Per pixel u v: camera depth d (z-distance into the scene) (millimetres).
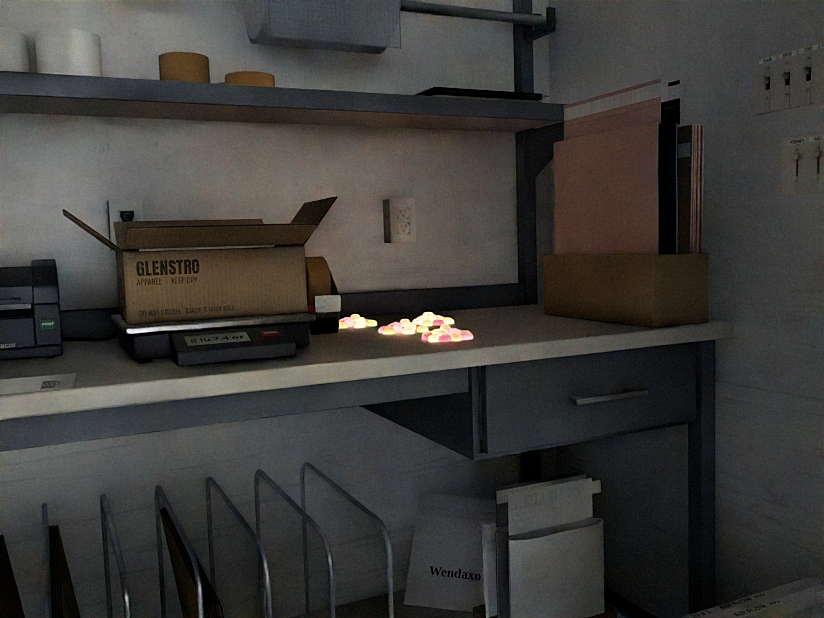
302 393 1232
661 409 1557
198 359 1208
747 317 1645
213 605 1240
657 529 1935
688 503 1657
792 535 1579
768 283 1592
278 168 1892
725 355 1705
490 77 2133
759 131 1588
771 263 1583
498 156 2159
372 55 1979
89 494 1749
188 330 1285
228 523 1891
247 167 1859
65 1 1668
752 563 1675
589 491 1687
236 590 1910
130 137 1741
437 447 2131
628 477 2020
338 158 1957
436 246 2092
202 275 1326
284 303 1387
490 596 1681
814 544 1534
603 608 1692
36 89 1375
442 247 2100
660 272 1527
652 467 1937
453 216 2109
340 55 1943
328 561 1327
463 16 1929
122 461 1776
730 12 1634
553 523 1651
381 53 1990
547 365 1429
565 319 1743
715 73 1680
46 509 1521
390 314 1993
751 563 1677
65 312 1661
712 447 1625
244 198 1860
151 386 1098
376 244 2016
